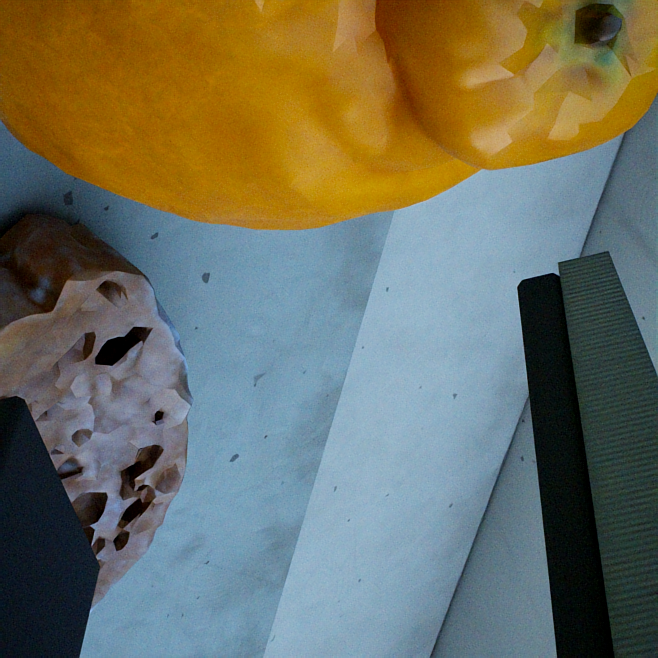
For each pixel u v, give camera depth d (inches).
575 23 5.15
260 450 10.86
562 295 3.00
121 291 8.25
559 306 2.96
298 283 10.11
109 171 6.11
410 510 12.46
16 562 3.01
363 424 11.46
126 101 5.67
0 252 8.37
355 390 11.17
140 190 6.19
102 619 10.92
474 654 13.65
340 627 12.86
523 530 12.91
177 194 6.07
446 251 10.87
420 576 13.12
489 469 12.79
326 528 11.94
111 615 10.95
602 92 5.27
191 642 11.69
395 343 11.13
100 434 8.90
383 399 11.42
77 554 3.32
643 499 2.38
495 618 13.36
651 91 5.34
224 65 5.43
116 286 8.25
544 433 2.65
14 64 5.83
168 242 9.26
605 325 2.82
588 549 2.39
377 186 5.92
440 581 13.35
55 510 3.26
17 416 3.19
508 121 5.24
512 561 13.07
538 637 13.01
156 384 8.81
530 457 12.69
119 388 8.77
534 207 11.16
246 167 5.74
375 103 5.47
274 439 10.88
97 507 9.34
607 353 2.74
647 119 11.17
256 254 9.74
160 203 6.31
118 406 8.84
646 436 2.51
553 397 2.73
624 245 11.55
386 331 10.99
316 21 5.33
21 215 8.51
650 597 2.19
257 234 9.65
